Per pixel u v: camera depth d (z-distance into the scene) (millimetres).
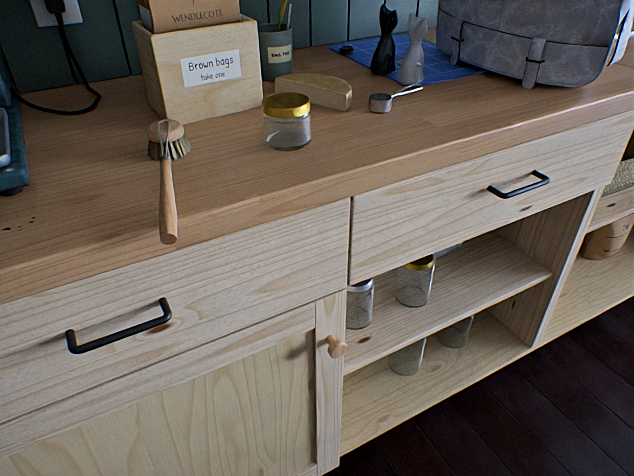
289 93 662
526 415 1333
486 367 1320
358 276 774
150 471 791
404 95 815
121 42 861
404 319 1095
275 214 582
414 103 786
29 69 814
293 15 989
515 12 796
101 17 825
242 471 932
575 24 752
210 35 676
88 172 606
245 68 729
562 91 827
